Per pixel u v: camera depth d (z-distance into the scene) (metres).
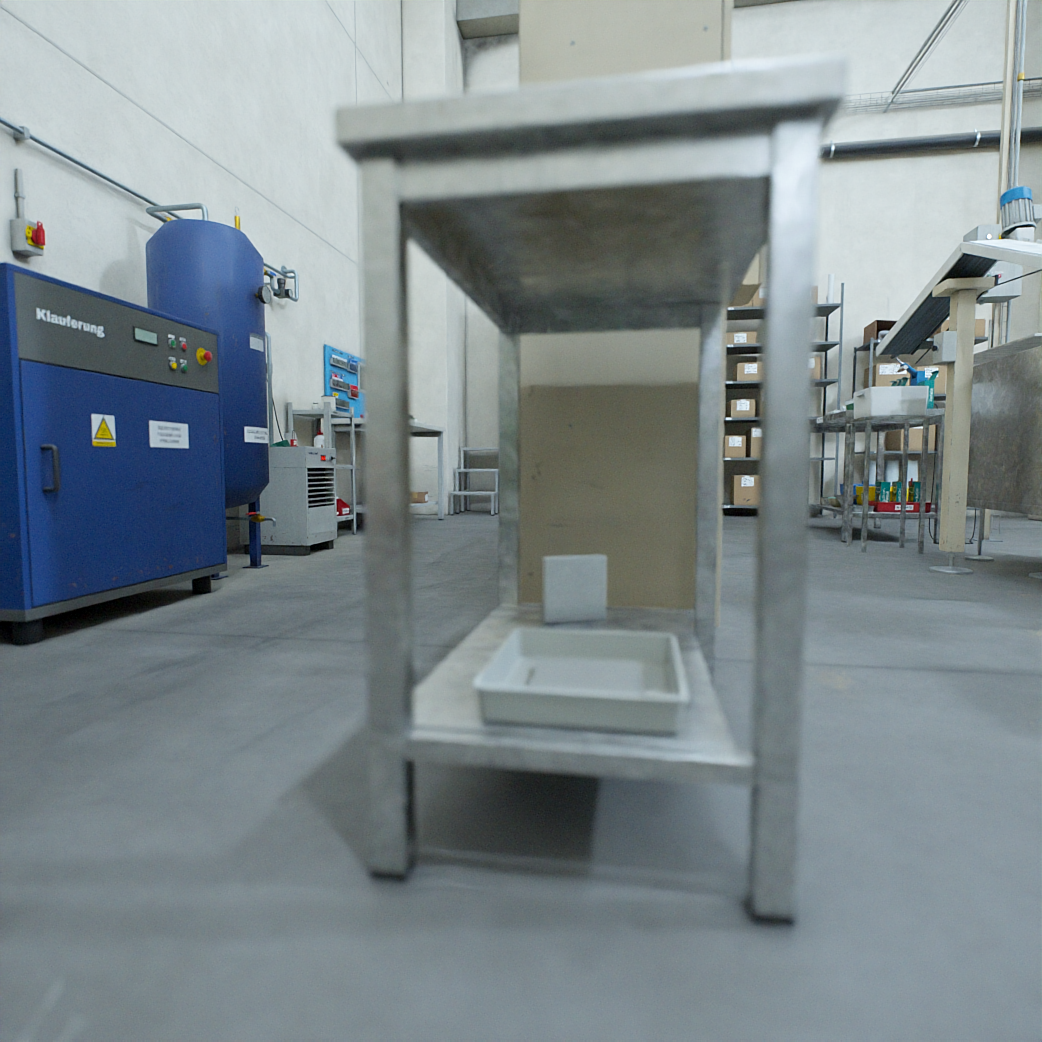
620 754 0.760
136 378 2.225
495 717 0.841
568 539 1.682
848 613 2.295
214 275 2.905
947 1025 0.602
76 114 2.859
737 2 6.779
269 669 1.660
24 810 0.978
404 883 0.807
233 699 1.446
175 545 2.420
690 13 1.546
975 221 6.617
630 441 1.638
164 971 0.666
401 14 6.704
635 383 1.626
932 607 2.393
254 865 0.843
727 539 4.644
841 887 0.799
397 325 0.761
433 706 0.903
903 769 1.111
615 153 0.715
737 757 0.744
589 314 1.495
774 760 0.720
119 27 3.088
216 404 2.646
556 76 1.608
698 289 1.330
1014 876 0.821
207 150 3.727
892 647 1.863
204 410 2.573
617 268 1.189
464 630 2.057
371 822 0.809
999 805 0.993
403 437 0.783
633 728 0.811
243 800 1.008
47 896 0.782
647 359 1.617
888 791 1.036
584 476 1.664
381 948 0.698
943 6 6.536
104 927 0.730
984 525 4.575
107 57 3.021
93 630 2.057
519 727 0.830
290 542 3.786
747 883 0.776
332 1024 0.603
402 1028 0.598
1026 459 2.915
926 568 3.314
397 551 0.779
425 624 2.135
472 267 1.140
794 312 0.685
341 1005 0.624
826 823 0.943
